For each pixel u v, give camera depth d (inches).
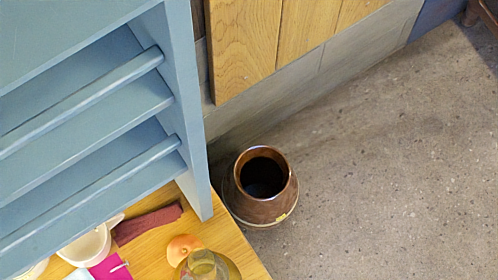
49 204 54.20
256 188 103.11
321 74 97.62
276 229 102.44
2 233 53.81
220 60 72.73
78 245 67.17
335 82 103.92
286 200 91.82
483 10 99.67
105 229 64.25
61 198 54.28
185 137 47.95
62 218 49.80
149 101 42.68
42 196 54.30
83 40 25.33
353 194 103.36
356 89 105.96
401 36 102.91
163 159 54.84
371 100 105.70
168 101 42.92
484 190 103.61
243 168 98.71
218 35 67.85
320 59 92.81
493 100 105.85
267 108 97.01
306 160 104.13
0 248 48.96
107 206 54.21
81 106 37.86
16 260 53.49
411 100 105.75
